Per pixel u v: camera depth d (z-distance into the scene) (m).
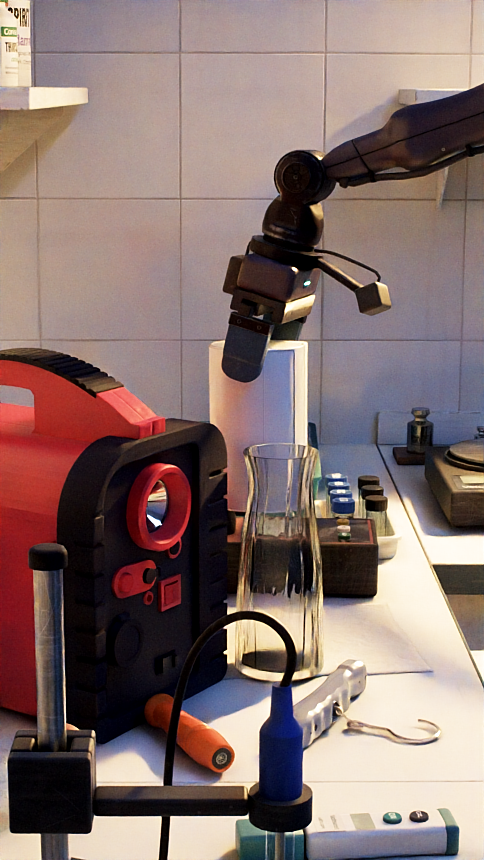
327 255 2.336
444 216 2.326
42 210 2.320
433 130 1.422
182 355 2.366
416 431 2.261
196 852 1.108
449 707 1.370
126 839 1.127
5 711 1.359
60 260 2.335
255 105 2.291
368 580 1.658
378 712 1.359
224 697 1.393
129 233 2.328
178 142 2.301
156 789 0.671
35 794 0.651
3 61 1.914
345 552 1.653
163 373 2.371
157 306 2.350
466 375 2.376
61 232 2.327
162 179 2.312
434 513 1.999
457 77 2.285
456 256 2.338
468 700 1.386
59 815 0.653
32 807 0.652
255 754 1.273
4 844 1.119
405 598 1.665
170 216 2.323
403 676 1.443
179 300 2.349
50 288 2.344
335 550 1.653
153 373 2.371
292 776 0.659
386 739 1.303
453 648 1.516
